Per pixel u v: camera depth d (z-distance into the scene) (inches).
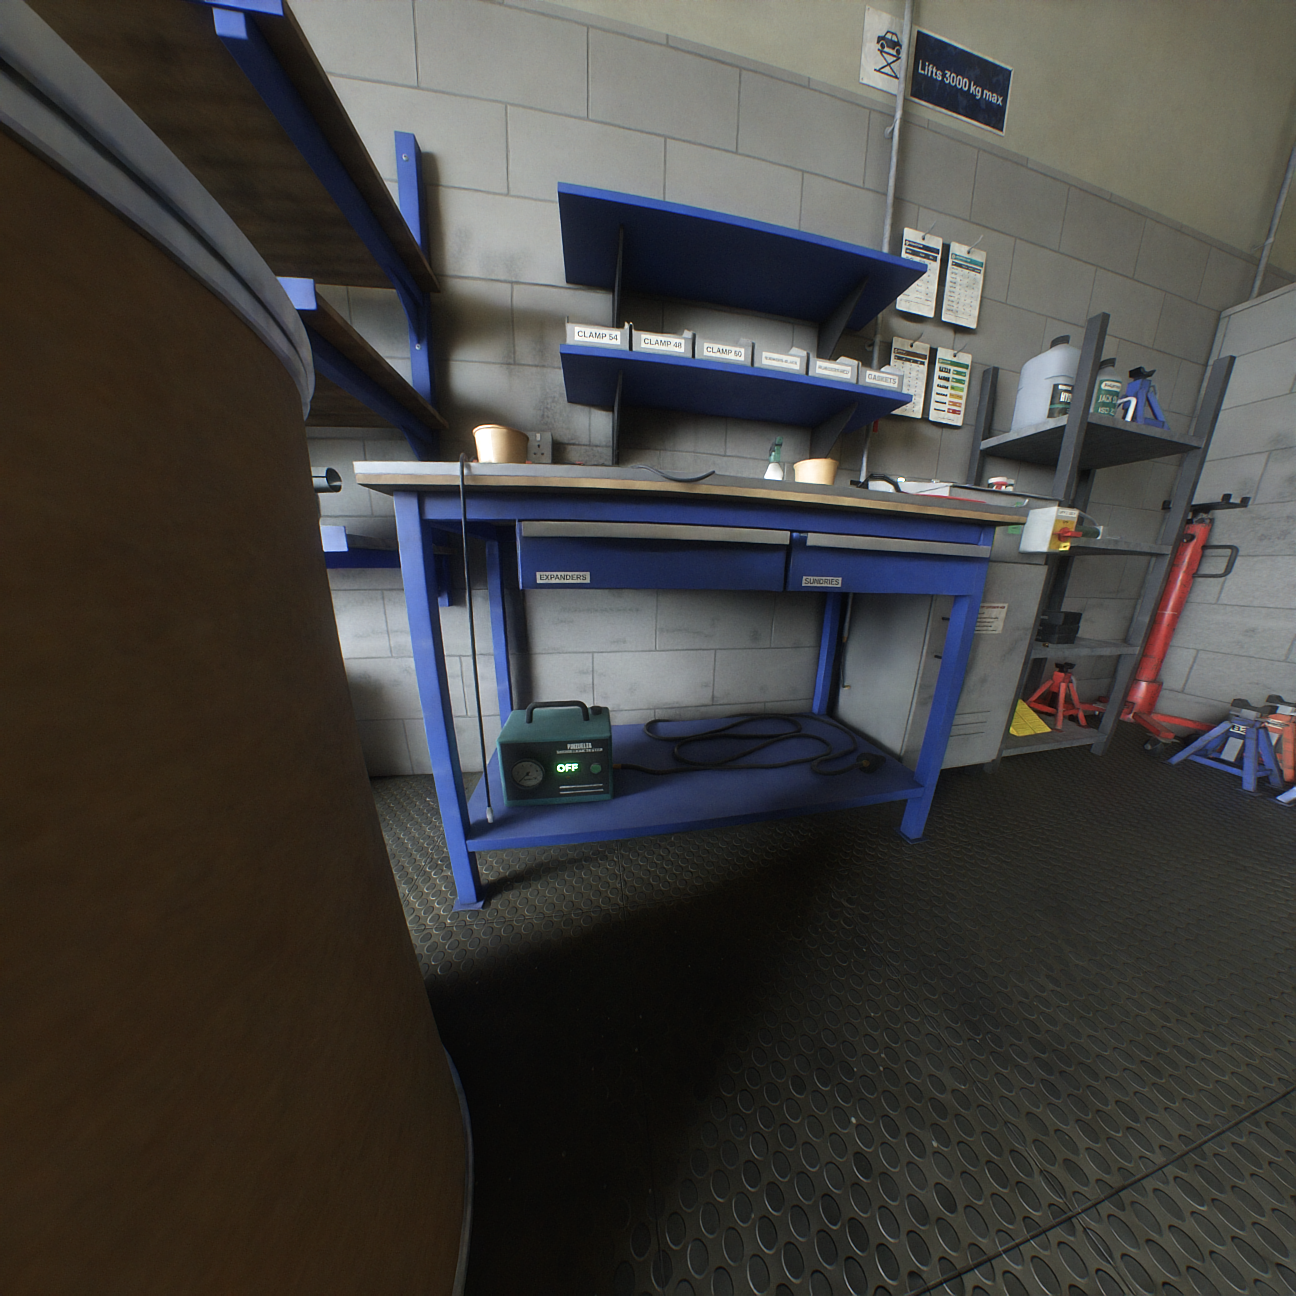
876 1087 17.57
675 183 35.49
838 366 34.02
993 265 43.45
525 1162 14.96
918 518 27.02
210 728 5.29
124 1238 3.93
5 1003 3.21
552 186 33.75
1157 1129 15.39
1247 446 50.39
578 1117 16.52
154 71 16.15
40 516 3.48
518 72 30.78
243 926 5.61
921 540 28.19
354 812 9.39
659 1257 12.60
